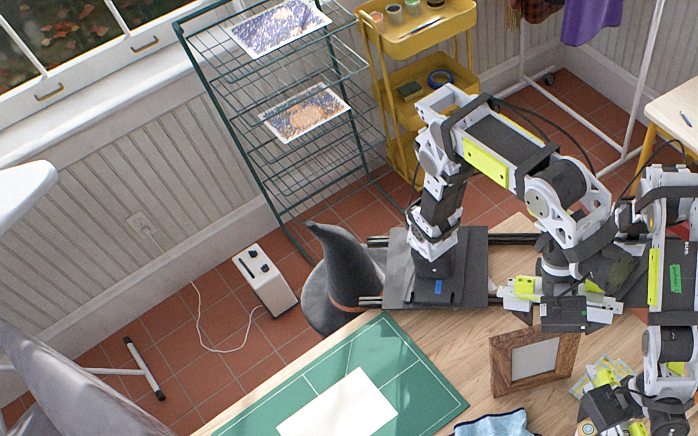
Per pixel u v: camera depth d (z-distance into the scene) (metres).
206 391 2.028
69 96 1.513
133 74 1.549
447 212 0.926
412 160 2.354
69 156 1.532
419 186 2.302
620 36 2.361
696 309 0.750
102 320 2.035
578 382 1.070
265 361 2.080
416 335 1.104
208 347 2.099
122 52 1.527
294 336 2.122
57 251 1.727
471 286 1.119
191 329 2.128
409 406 1.044
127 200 1.774
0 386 1.913
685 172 0.746
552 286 0.776
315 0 1.641
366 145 2.309
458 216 0.970
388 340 1.096
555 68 2.724
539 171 0.688
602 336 1.112
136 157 1.688
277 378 1.064
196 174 1.887
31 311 1.810
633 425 0.899
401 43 1.681
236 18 1.654
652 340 0.760
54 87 1.472
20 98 1.433
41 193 1.290
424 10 1.845
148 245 1.958
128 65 1.570
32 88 1.436
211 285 2.207
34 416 1.473
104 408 1.222
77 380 1.251
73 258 1.785
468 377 1.072
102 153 1.605
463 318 1.121
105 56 1.504
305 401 1.044
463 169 0.766
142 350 2.089
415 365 1.076
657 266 0.729
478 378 1.072
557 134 2.562
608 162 2.500
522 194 0.664
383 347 1.090
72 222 1.694
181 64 1.566
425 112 0.686
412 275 1.114
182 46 1.489
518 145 0.660
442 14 1.836
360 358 1.080
